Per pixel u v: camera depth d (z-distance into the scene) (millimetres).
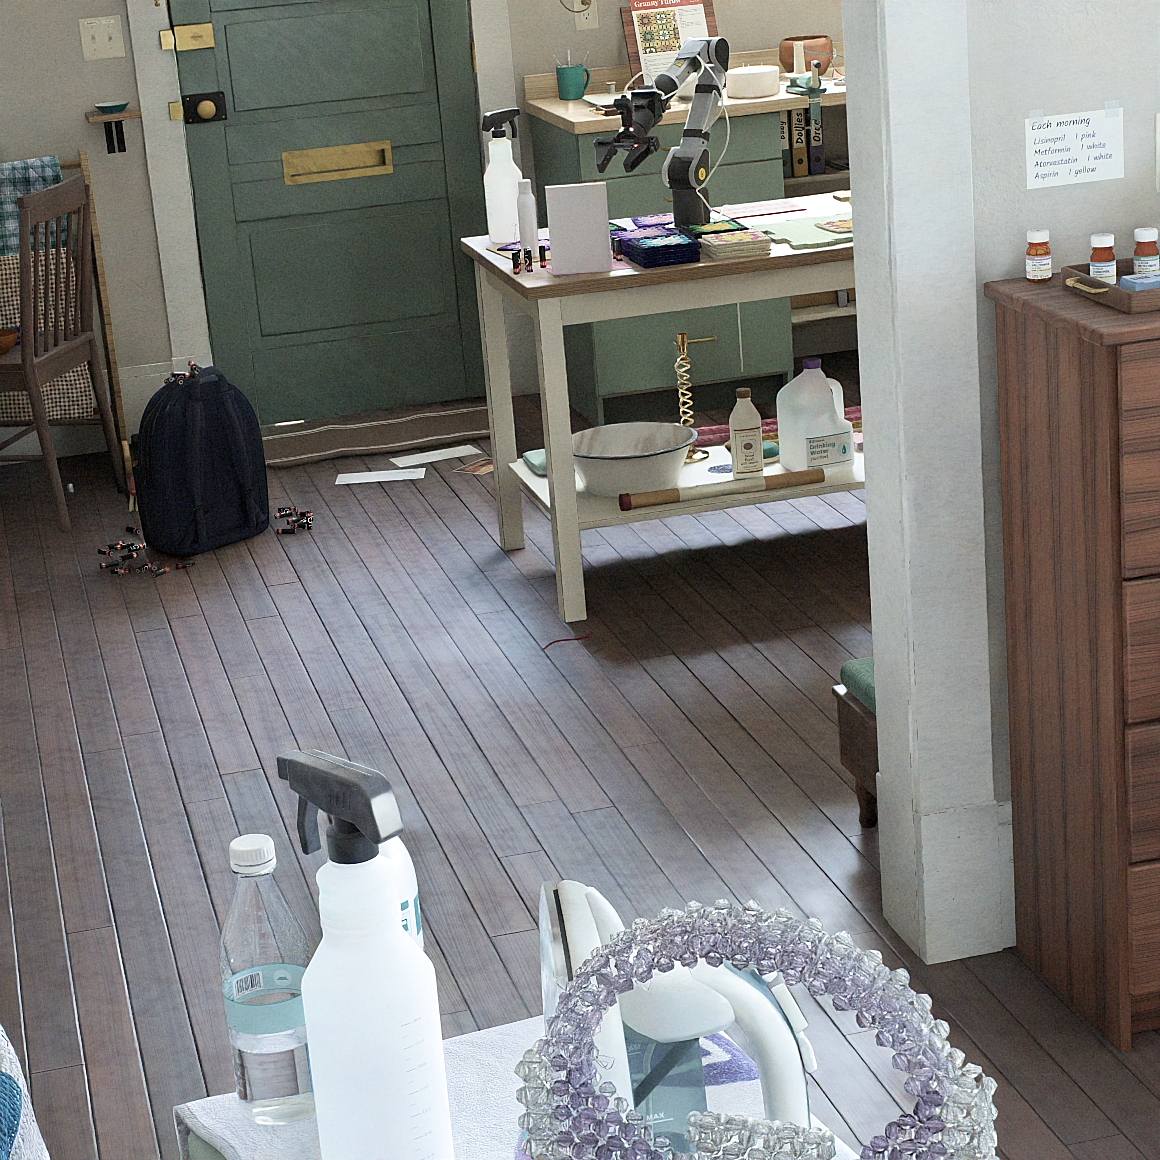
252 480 6566
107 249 7473
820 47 7553
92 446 7597
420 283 7711
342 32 7455
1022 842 3927
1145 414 3390
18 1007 4104
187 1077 3832
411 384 7784
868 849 4425
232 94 7430
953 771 3915
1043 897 3876
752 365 7418
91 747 5216
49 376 6776
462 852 4554
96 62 7324
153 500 6416
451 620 5816
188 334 7577
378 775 1650
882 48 3596
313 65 7460
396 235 7654
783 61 7595
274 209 7541
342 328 7695
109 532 6756
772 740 4951
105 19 7293
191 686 5526
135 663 5705
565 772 4878
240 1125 1836
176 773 5038
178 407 6374
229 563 6392
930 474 3772
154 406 6393
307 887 4463
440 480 6989
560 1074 1553
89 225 6914
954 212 3670
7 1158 2160
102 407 7058
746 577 5945
